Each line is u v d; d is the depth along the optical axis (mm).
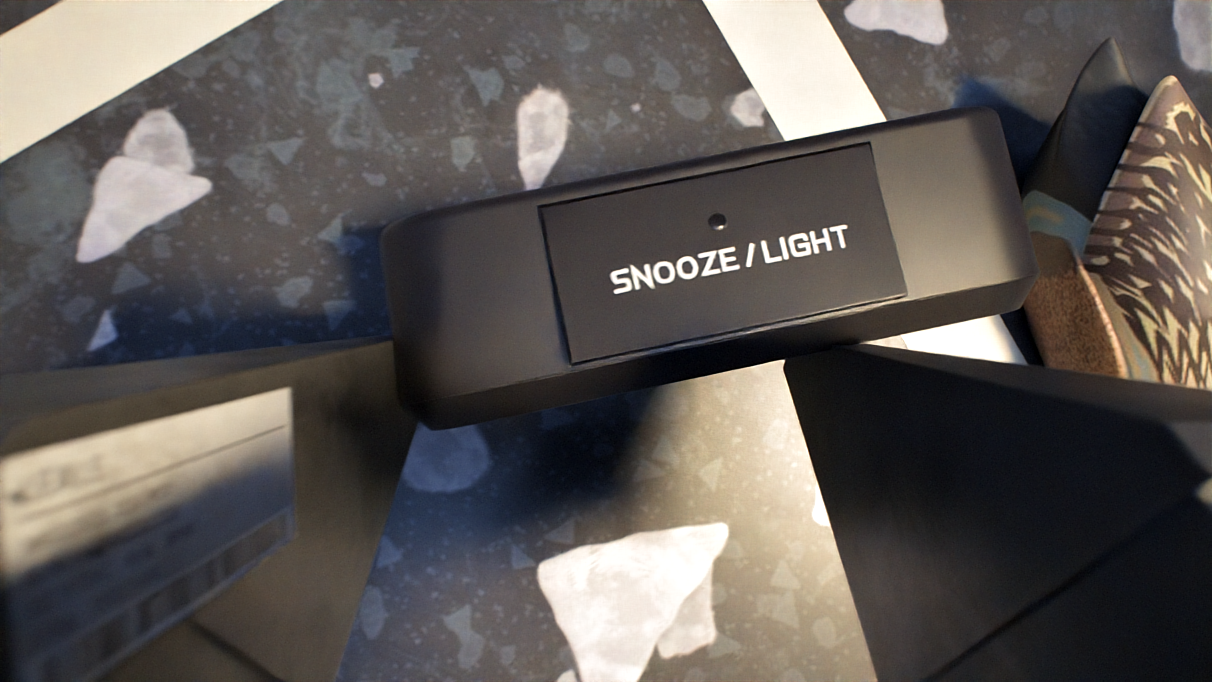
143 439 51
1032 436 57
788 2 179
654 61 178
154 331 172
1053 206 160
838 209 102
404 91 174
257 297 173
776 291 100
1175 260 142
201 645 59
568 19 176
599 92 177
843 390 103
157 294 172
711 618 181
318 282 174
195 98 171
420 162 175
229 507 62
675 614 180
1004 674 61
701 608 181
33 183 170
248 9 172
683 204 102
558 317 101
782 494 181
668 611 180
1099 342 158
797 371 128
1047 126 184
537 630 178
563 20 176
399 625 176
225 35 172
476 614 177
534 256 101
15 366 170
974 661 66
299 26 173
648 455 179
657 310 99
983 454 64
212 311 173
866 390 93
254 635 67
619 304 99
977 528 65
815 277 100
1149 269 146
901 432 82
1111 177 149
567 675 179
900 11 181
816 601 182
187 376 60
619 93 177
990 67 182
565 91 176
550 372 102
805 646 182
